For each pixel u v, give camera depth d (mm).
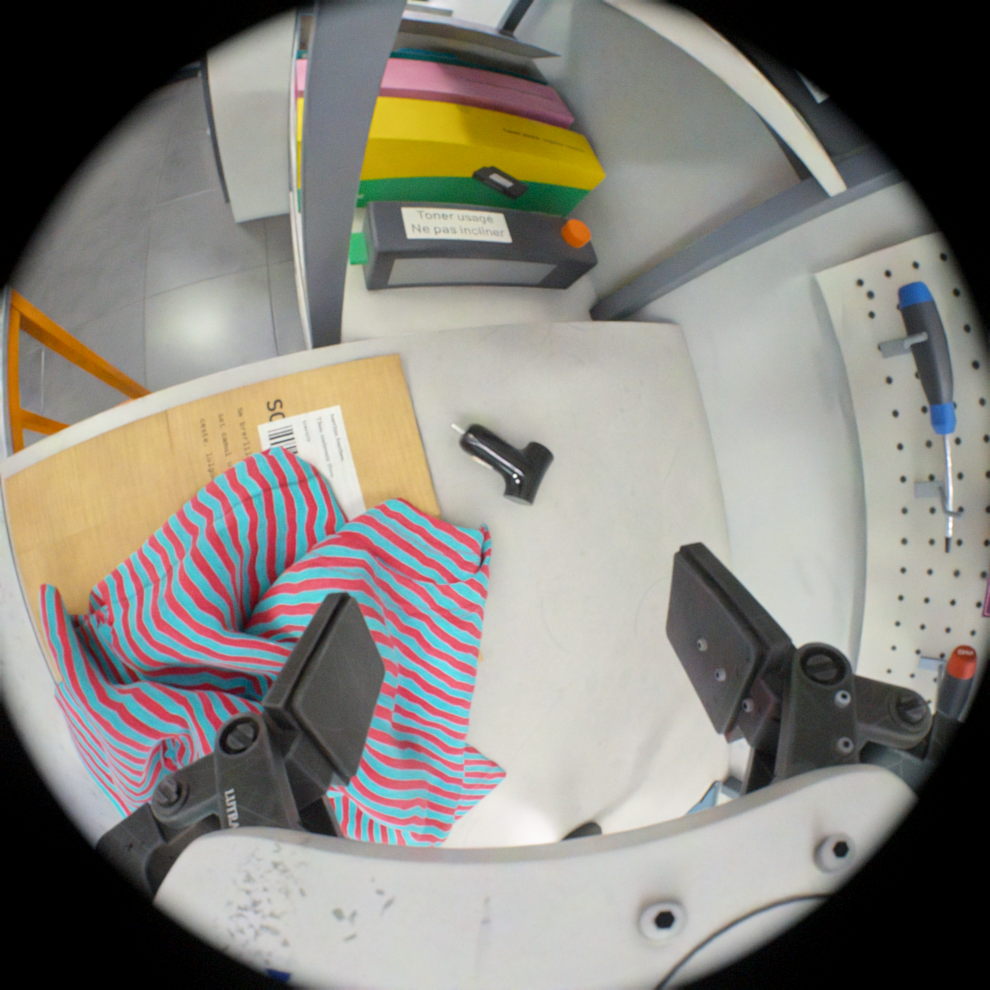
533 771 253
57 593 109
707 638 68
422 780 173
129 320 745
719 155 212
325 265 168
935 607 143
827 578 256
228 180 681
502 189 325
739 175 208
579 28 223
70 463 131
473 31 212
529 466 232
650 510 303
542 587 258
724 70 61
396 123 219
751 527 331
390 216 249
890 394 162
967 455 111
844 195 125
